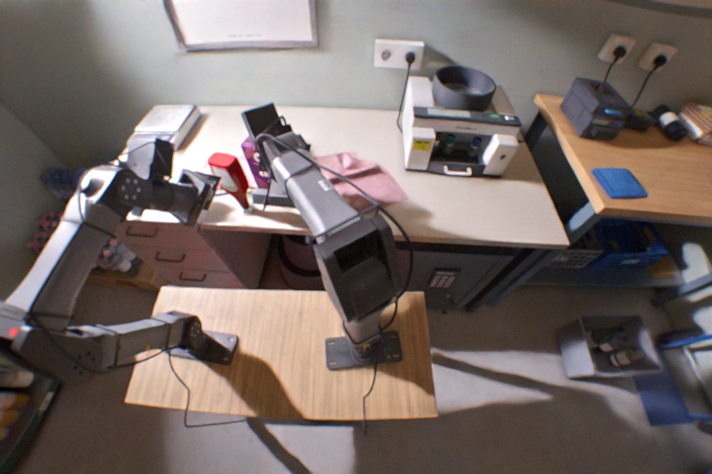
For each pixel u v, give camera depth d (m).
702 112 0.872
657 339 1.325
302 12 0.832
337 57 0.961
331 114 1.106
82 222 0.304
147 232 0.887
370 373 0.629
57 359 0.266
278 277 1.510
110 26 0.845
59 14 0.801
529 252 0.897
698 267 1.258
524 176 0.935
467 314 1.418
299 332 0.678
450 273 0.988
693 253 1.291
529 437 1.089
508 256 0.891
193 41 0.905
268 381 0.610
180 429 1.068
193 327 0.554
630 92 0.955
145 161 0.409
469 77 0.891
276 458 1.036
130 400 0.561
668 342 1.265
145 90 1.072
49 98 1.082
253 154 0.679
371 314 0.349
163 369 0.608
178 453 1.014
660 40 0.786
